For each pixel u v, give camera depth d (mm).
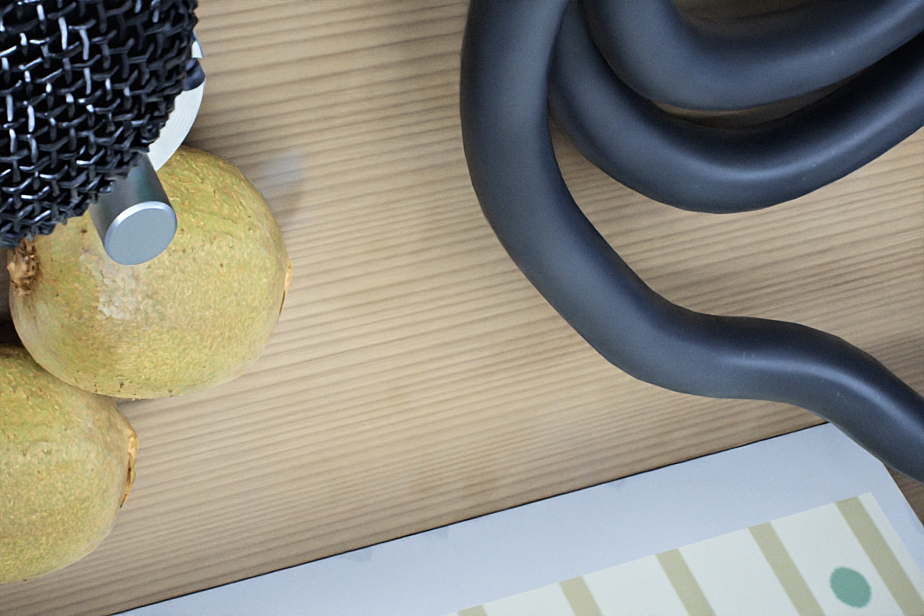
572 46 474
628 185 513
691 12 512
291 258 506
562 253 483
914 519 637
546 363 575
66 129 190
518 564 598
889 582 619
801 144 532
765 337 542
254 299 446
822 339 551
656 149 506
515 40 432
